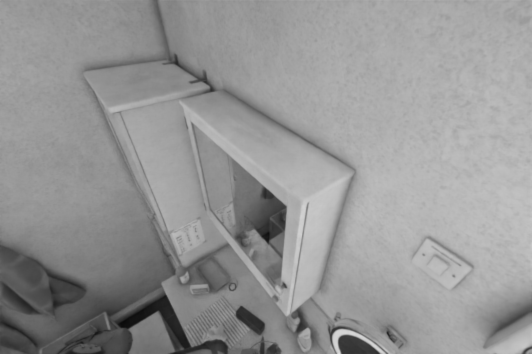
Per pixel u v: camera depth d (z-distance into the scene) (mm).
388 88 447
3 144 1016
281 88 673
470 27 329
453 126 390
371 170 548
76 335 1428
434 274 516
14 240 1225
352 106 521
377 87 462
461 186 416
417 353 668
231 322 1251
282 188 532
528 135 327
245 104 834
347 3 444
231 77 853
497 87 332
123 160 1354
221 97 871
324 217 622
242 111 792
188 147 1053
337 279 836
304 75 590
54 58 978
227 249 1574
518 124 330
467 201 418
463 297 495
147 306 2099
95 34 1017
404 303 632
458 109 376
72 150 1180
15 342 1476
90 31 1003
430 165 442
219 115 765
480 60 335
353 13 442
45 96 1020
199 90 947
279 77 662
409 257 561
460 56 350
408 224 528
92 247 1511
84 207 1355
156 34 1148
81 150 1203
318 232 650
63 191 1248
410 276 581
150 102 859
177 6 957
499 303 444
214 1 755
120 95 864
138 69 1081
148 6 1076
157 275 2003
